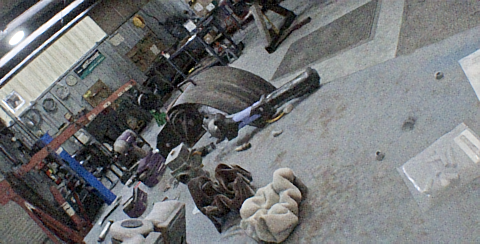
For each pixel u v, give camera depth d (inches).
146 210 44.14
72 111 298.20
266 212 21.86
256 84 75.42
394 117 21.38
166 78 364.68
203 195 29.17
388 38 94.49
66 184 156.25
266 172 29.34
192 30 253.52
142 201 45.27
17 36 207.53
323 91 32.70
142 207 44.26
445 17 76.66
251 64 195.77
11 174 112.87
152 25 376.57
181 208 4.84
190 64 387.83
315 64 124.12
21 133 266.70
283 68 147.70
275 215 20.23
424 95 20.37
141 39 360.46
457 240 11.62
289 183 22.34
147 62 355.58
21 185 114.35
